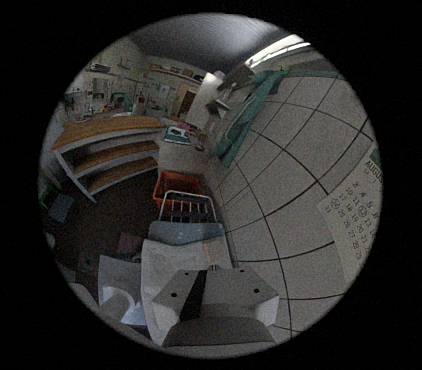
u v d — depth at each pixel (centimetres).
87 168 28.2
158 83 121.2
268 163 26.6
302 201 14.4
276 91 18.6
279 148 22.5
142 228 74.5
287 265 11.7
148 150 87.0
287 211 17.8
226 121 65.2
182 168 85.7
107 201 62.2
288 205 17.9
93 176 46.2
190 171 90.9
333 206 6.5
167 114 217.3
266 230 22.2
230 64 66.9
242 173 39.1
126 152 64.4
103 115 53.5
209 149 85.7
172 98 176.9
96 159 37.2
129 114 100.7
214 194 60.5
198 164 85.2
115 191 76.2
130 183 97.4
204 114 131.0
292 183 17.8
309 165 13.3
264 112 27.8
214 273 8.5
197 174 96.2
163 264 16.8
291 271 9.7
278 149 22.9
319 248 6.6
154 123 73.8
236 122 32.0
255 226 26.6
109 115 68.1
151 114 178.3
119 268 13.9
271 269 14.9
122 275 12.6
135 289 11.4
